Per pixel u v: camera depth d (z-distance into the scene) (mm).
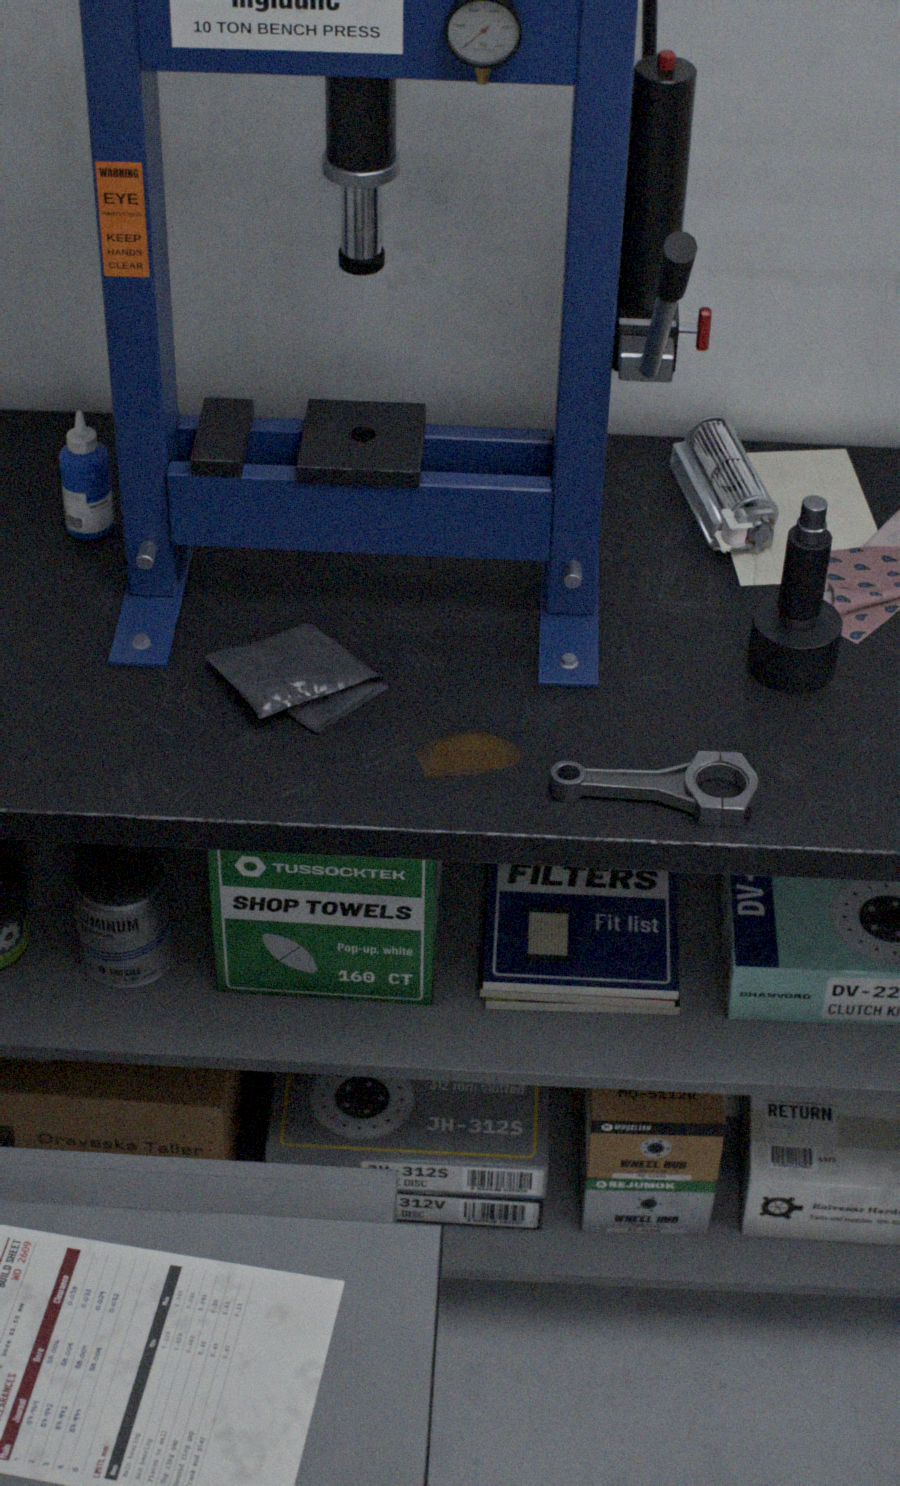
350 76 2039
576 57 2019
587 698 2345
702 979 2599
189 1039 2524
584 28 1997
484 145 2456
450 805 2229
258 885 2457
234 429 2351
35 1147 2728
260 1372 1765
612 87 2033
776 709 2338
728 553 2524
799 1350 2828
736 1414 2760
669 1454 2719
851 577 2491
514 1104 2767
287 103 2435
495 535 2357
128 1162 1948
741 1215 2776
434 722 2315
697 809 2208
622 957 2565
